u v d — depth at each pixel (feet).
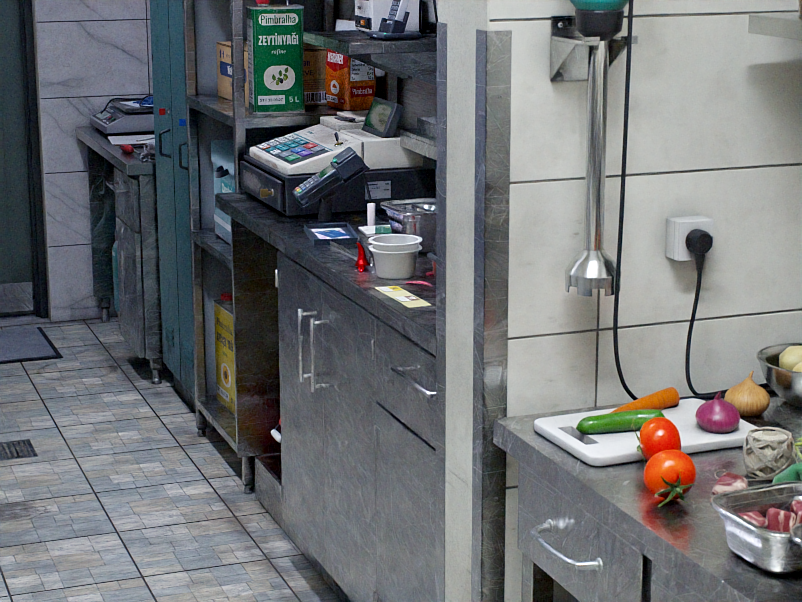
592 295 8.872
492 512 8.942
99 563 14.448
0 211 22.407
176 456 17.196
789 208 9.186
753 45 8.881
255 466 15.893
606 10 8.138
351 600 13.388
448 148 8.938
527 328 8.778
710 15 8.759
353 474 12.281
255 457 15.868
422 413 10.805
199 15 16.928
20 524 15.346
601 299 8.897
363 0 14.923
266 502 15.623
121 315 20.430
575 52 8.510
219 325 17.286
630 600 7.445
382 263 11.794
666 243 8.946
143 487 16.298
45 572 14.258
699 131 8.881
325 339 12.647
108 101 22.201
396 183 14.316
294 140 14.846
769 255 9.208
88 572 14.257
